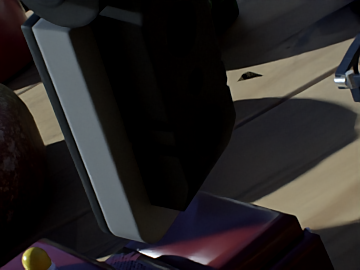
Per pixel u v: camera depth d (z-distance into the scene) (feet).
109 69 0.375
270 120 1.066
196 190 0.419
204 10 0.390
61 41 0.356
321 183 0.897
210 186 0.986
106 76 0.377
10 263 0.652
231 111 0.425
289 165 0.954
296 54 1.205
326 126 0.995
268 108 1.104
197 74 0.396
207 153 0.413
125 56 0.366
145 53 0.359
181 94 0.384
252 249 0.631
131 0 0.344
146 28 0.353
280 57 1.218
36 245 0.660
